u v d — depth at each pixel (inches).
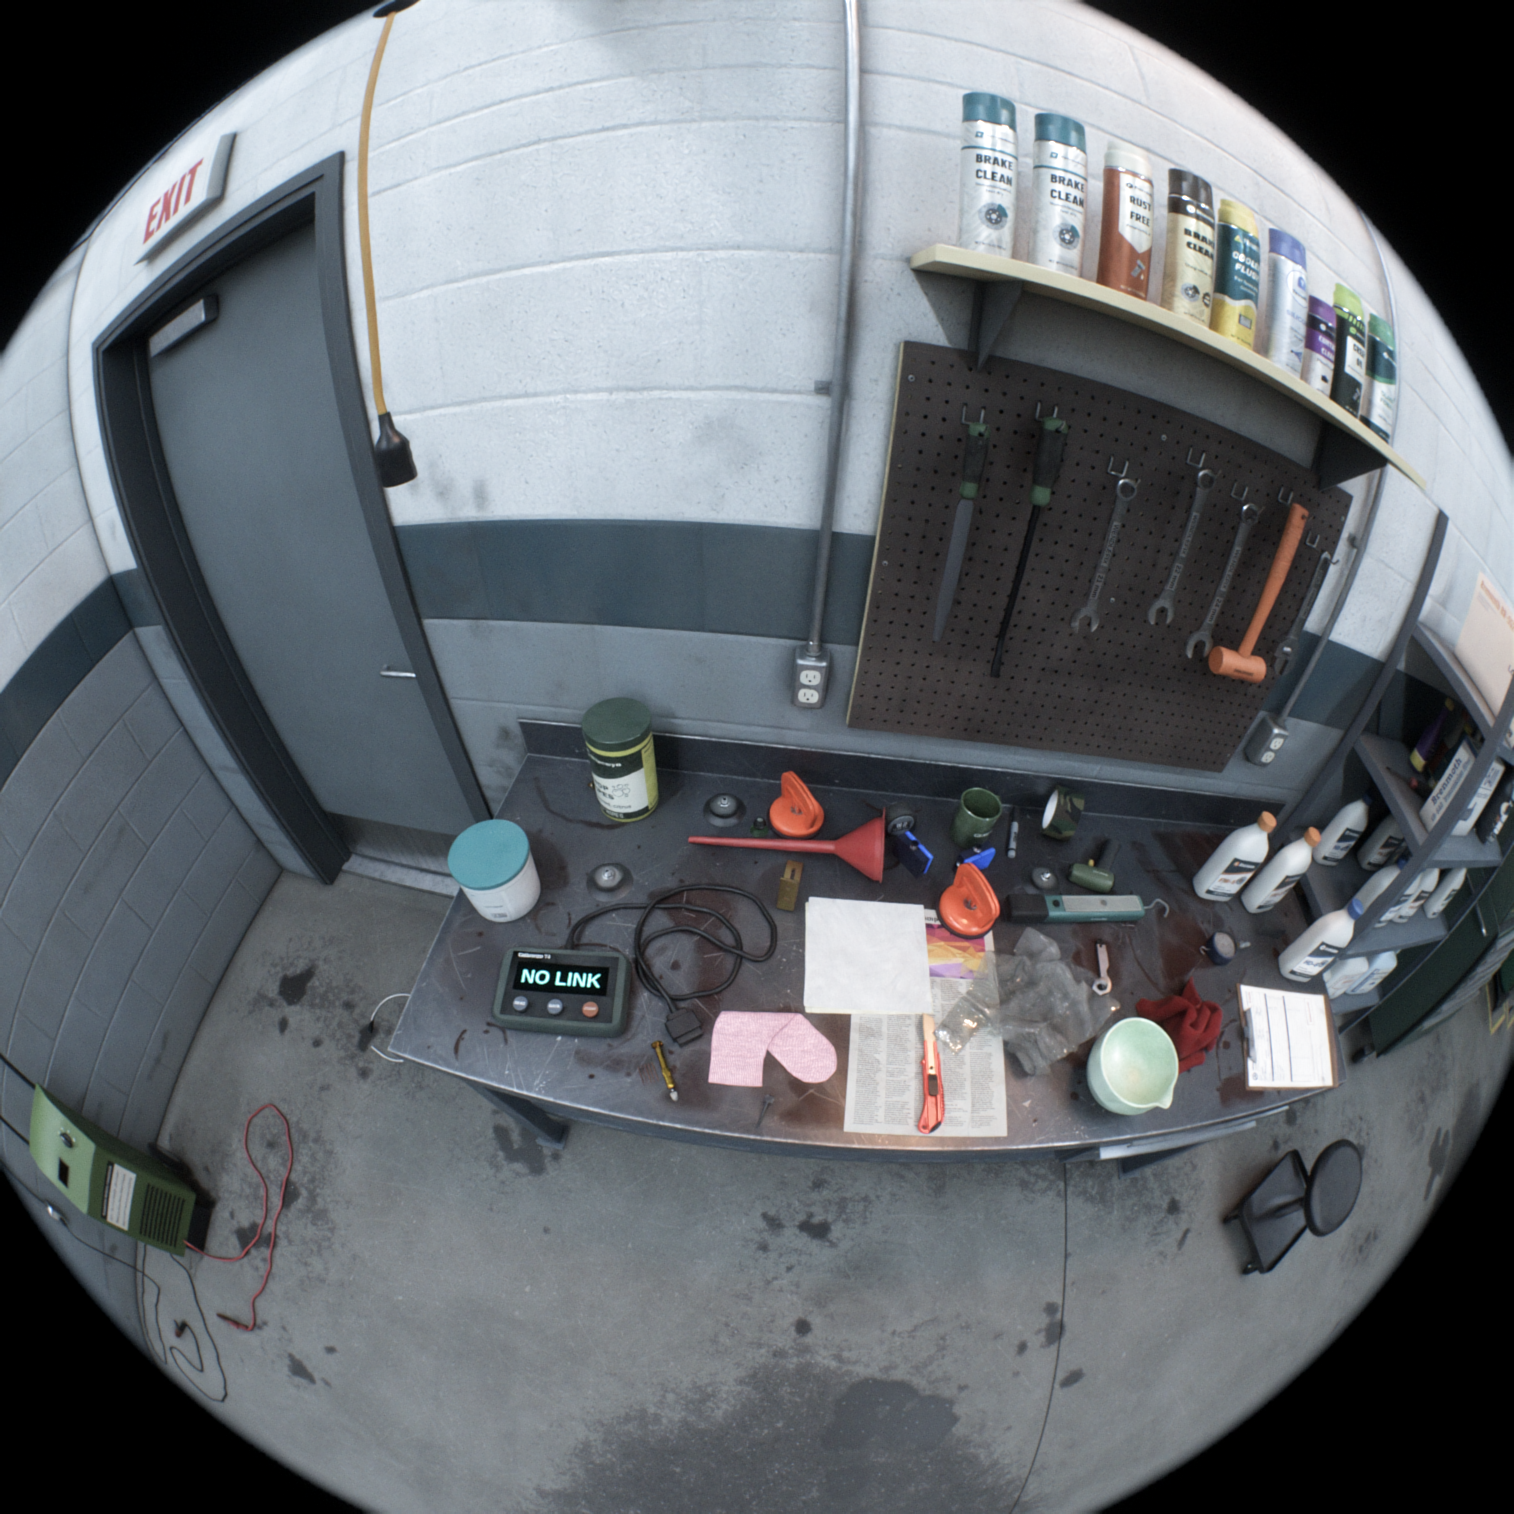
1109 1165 50.47
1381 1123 38.31
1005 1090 29.79
